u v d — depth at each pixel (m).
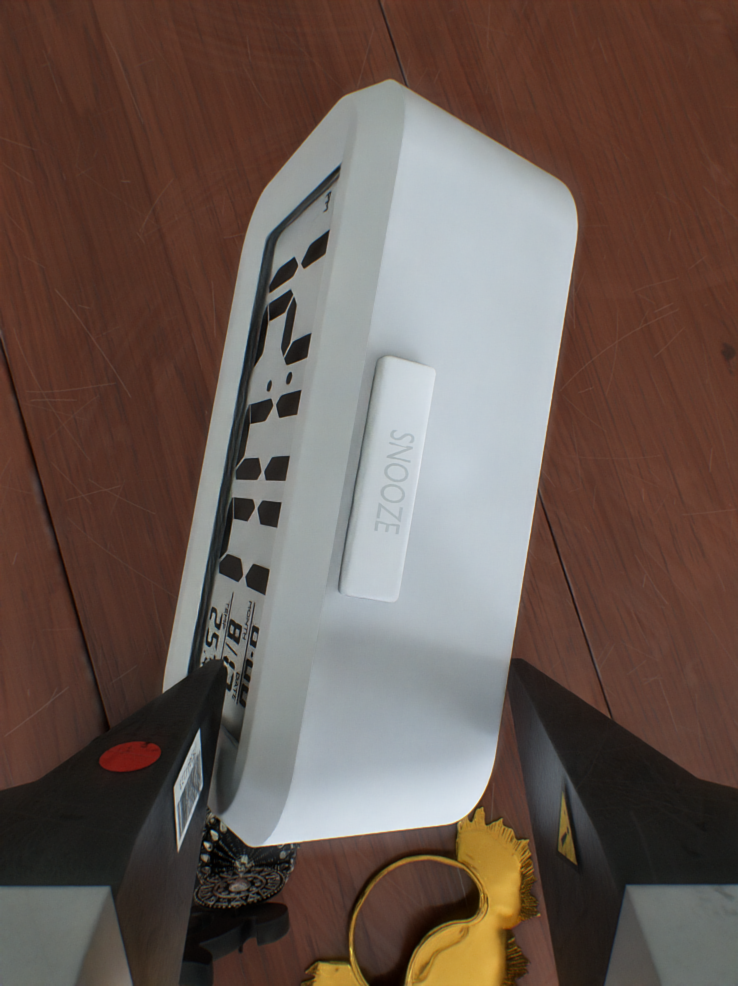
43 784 0.097
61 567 0.294
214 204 0.314
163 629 0.294
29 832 0.086
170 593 0.296
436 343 0.122
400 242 0.118
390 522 0.115
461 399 0.124
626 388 0.327
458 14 0.336
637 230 0.335
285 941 0.288
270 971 0.286
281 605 0.115
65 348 0.301
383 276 0.117
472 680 0.127
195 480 0.302
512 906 0.293
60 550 0.296
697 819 0.088
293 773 0.112
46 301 0.302
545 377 0.132
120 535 0.296
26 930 0.073
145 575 0.296
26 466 0.295
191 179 0.314
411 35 0.332
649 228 0.336
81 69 0.314
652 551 0.320
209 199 0.314
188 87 0.318
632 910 0.075
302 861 0.291
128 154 0.312
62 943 0.071
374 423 0.115
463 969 0.286
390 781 0.121
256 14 0.325
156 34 0.319
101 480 0.298
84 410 0.300
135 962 0.085
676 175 0.340
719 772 0.314
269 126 0.321
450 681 0.125
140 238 0.309
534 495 0.132
